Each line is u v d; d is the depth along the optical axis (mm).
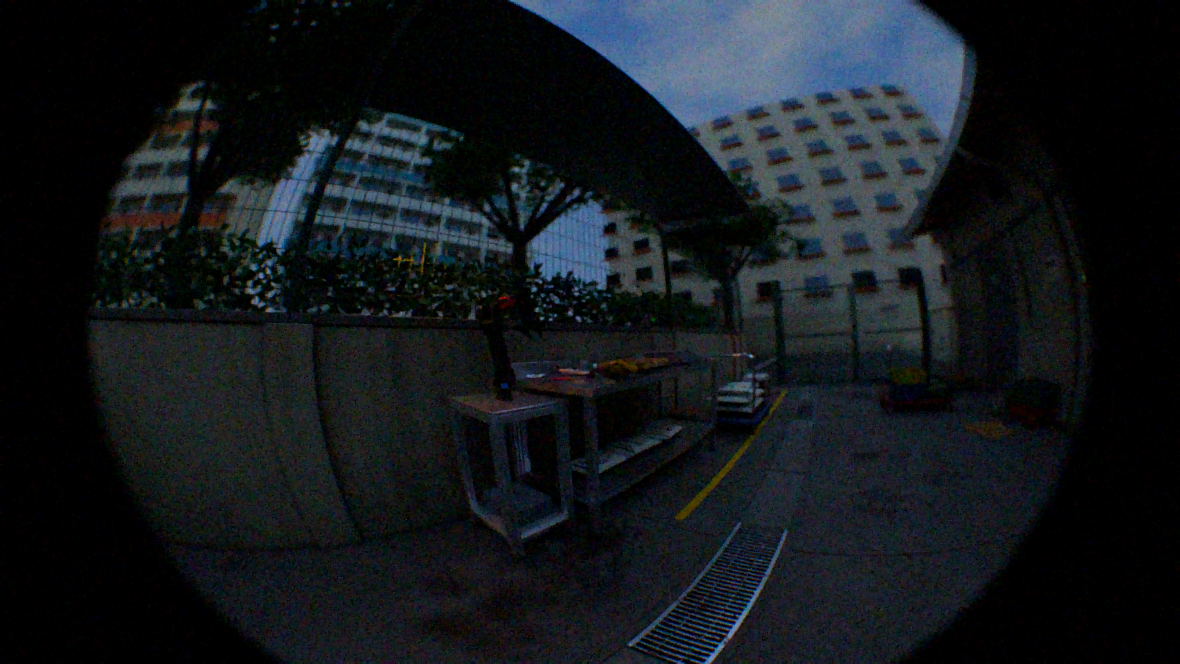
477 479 1288
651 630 452
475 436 1326
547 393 1691
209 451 379
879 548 487
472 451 1300
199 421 380
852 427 1949
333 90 1737
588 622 506
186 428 314
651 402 2512
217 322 511
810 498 1084
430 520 1048
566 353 1829
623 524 1165
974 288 1699
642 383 1285
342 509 747
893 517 628
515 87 1021
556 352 1770
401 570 649
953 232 1953
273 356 684
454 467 1213
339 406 884
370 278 1524
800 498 1116
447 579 666
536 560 871
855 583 372
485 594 617
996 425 694
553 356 1751
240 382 573
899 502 709
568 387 1126
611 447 1683
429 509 1063
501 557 872
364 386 977
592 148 1673
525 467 1385
